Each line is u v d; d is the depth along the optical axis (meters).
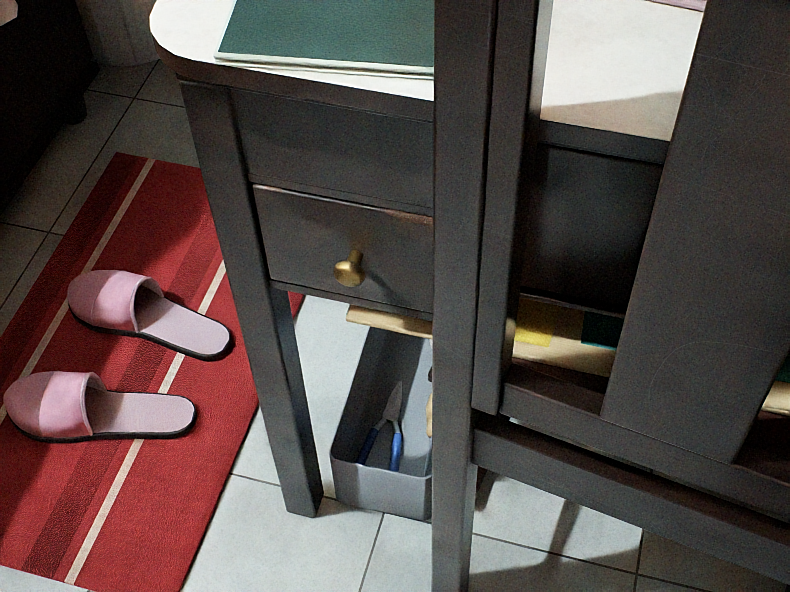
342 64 0.672
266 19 0.700
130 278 1.450
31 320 1.498
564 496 0.914
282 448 1.168
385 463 1.347
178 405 1.385
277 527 1.300
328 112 0.732
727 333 0.652
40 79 1.572
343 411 1.263
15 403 1.358
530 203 0.745
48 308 1.511
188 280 1.538
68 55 1.635
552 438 0.882
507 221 0.654
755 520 0.832
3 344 1.472
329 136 0.751
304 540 1.288
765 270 0.597
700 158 0.555
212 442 1.368
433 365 0.821
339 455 1.286
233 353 1.455
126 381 1.430
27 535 1.292
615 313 0.821
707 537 0.862
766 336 0.639
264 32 0.692
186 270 1.550
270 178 0.806
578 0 0.721
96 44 1.717
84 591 1.254
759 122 0.521
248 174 0.810
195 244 1.581
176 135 1.740
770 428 0.850
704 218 0.586
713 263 0.611
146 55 1.735
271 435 1.150
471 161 0.623
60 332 1.484
